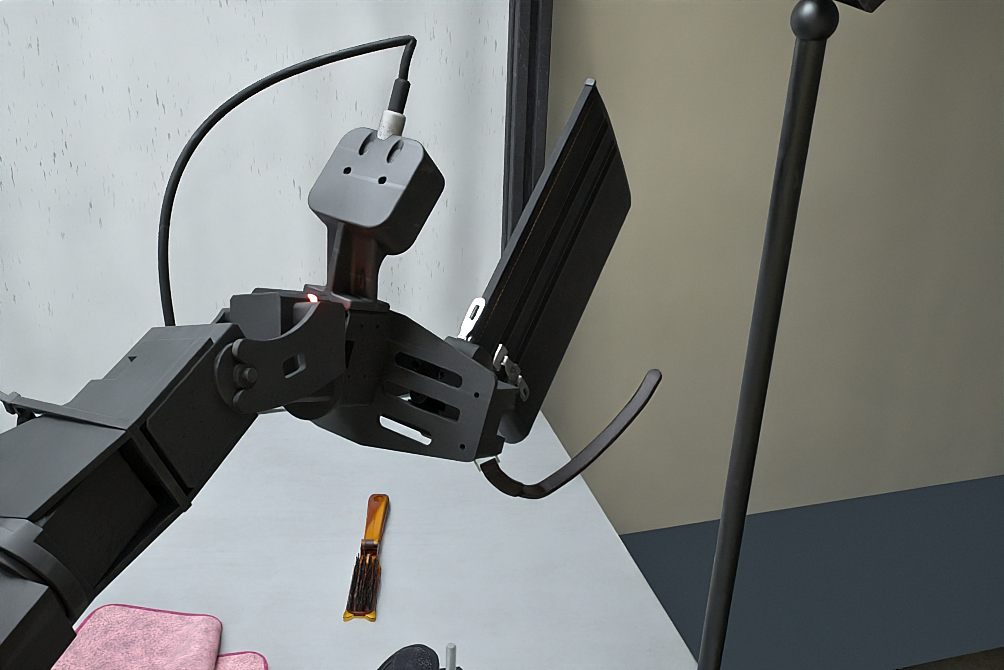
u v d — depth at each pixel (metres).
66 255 1.174
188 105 1.142
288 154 1.195
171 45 1.108
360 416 0.495
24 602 0.315
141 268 1.203
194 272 1.227
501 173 1.286
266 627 0.987
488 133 1.260
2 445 0.373
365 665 0.947
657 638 0.991
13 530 0.325
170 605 1.009
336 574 1.058
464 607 1.020
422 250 1.303
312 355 0.428
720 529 0.781
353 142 0.471
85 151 1.134
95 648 0.950
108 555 0.353
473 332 0.575
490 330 0.584
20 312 1.194
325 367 0.436
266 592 1.030
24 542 0.323
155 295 1.221
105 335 1.233
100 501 0.351
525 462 1.251
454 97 1.222
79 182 1.146
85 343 1.226
